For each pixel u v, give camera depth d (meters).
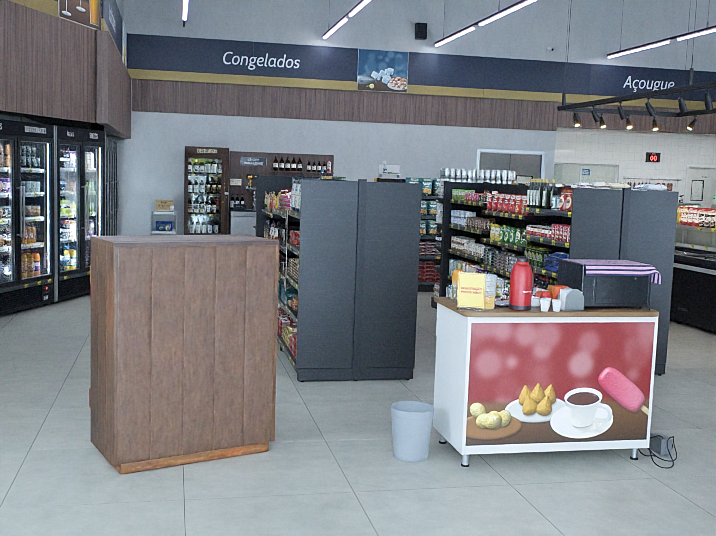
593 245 7.097
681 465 5.012
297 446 5.123
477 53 17.000
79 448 4.954
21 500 4.160
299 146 16.473
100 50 10.287
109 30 11.376
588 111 13.068
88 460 4.757
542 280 8.251
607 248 7.126
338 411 5.910
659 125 17.975
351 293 6.713
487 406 4.791
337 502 4.270
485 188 10.255
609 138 21.186
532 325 4.793
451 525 4.034
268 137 16.332
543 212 7.683
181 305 4.621
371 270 6.726
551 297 5.098
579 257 7.083
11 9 8.622
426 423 4.892
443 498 4.370
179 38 15.744
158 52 15.695
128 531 3.847
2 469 4.573
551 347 4.832
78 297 10.633
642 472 4.867
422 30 16.557
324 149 16.580
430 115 16.925
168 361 4.617
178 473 4.601
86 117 10.158
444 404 5.099
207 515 4.055
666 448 5.186
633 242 7.170
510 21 17.068
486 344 4.748
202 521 3.984
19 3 8.757
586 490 4.552
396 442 4.934
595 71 17.508
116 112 11.856
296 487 4.455
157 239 4.692
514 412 4.829
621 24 17.564
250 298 4.835
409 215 6.740
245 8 15.977
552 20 17.247
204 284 4.679
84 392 6.183
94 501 4.178
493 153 17.348
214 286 4.711
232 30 15.973
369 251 6.705
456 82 16.926
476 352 4.741
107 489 4.339
